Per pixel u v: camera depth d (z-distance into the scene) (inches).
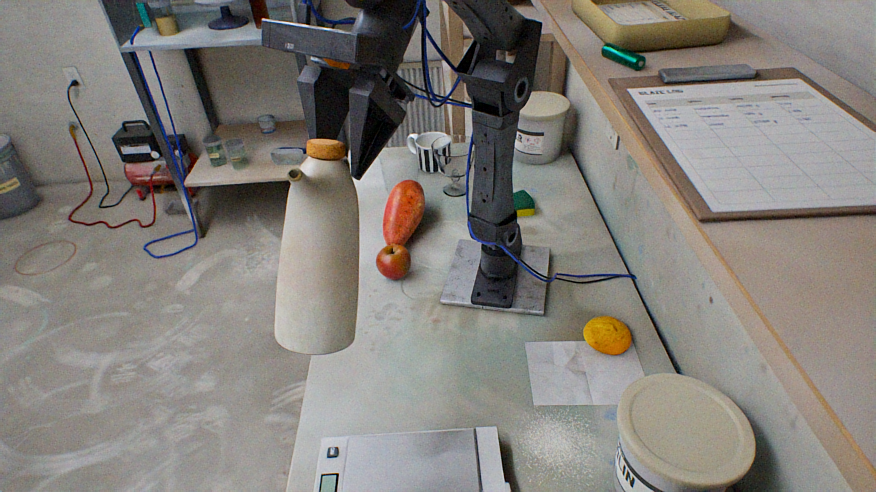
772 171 14.70
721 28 22.14
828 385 9.59
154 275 100.37
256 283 96.96
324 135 23.79
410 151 58.14
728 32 23.81
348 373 35.23
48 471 70.59
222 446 71.79
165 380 80.99
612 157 44.48
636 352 35.19
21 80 113.71
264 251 104.13
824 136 15.99
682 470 23.25
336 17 107.69
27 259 106.44
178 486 67.82
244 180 100.91
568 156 55.38
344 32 19.09
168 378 81.25
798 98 18.02
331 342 23.88
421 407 32.89
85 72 113.01
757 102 17.98
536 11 60.17
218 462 70.02
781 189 14.02
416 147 53.52
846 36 19.22
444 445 29.53
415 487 27.79
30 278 101.77
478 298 38.83
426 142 55.57
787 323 10.74
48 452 72.75
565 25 25.94
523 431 31.24
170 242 108.17
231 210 115.99
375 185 53.13
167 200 120.59
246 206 116.89
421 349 36.45
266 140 113.07
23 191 118.41
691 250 31.69
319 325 23.39
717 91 18.82
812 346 10.27
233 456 70.56
